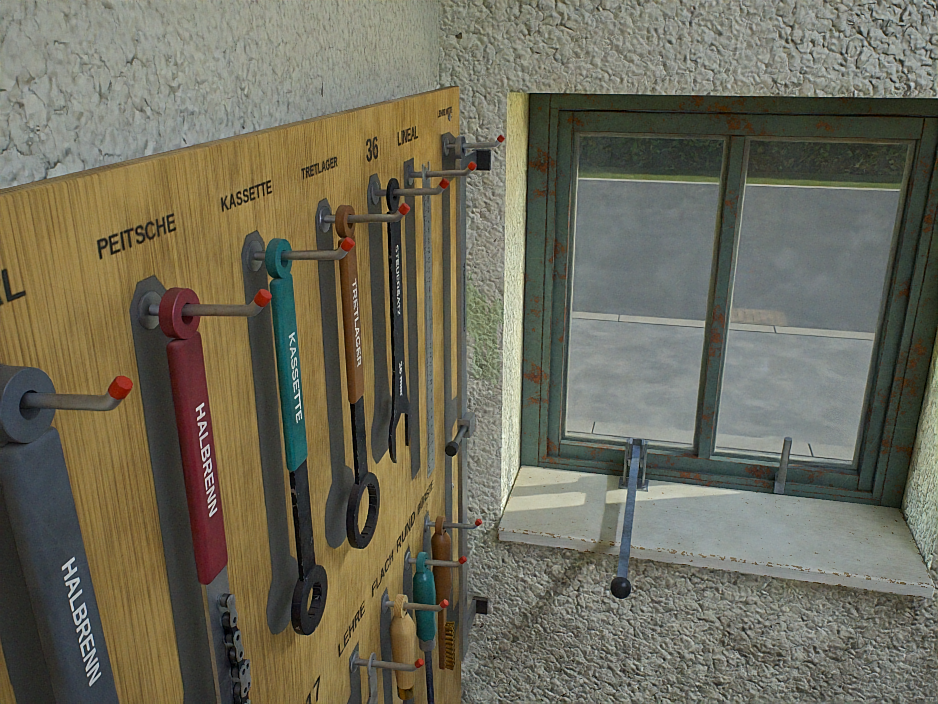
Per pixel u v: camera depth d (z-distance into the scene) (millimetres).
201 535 442
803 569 1091
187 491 434
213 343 479
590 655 1254
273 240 507
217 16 529
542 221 1211
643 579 1188
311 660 665
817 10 904
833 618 1137
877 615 1123
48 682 367
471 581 1259
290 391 534
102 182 375
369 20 783
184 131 503
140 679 436
